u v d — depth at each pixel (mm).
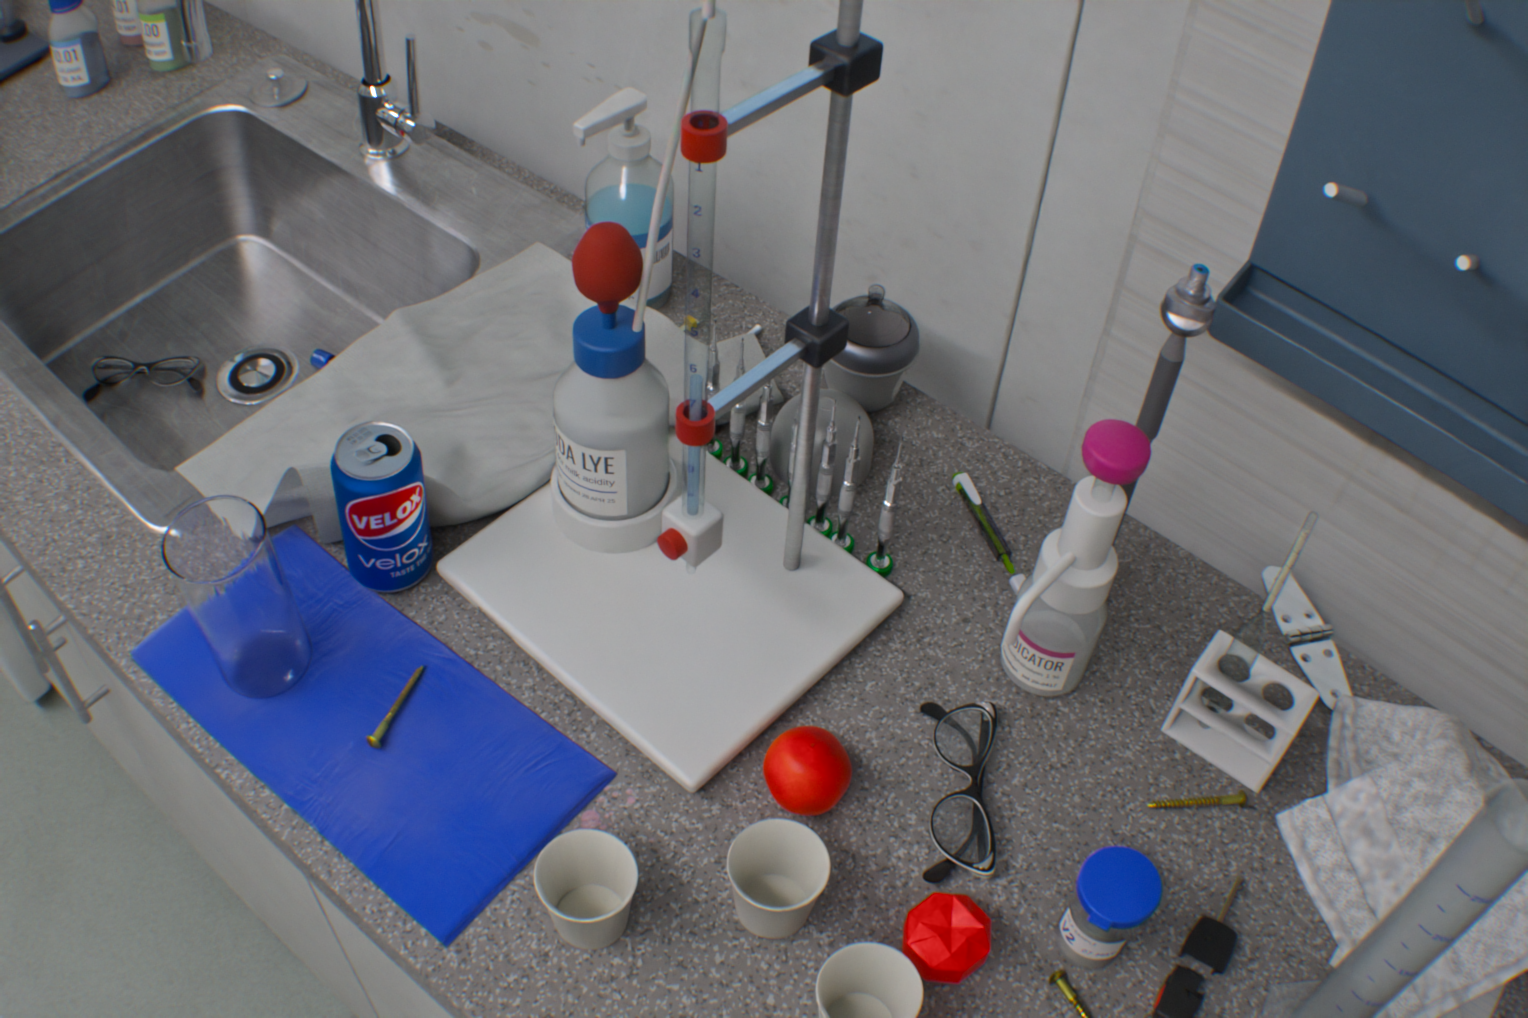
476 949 811
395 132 1294
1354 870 851
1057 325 1077
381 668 941
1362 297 858
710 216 1278
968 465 1099
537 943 817
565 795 883
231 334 1412
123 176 1354
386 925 817
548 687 942
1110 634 994
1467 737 894
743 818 883
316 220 1421
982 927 792
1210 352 989
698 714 908
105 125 1387
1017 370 1135
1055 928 838
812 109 1113
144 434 1311
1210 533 1091
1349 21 749
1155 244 967
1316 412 952
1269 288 916
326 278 1470
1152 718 946
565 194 1311
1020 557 1038
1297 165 835
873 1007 797
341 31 1506
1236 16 813
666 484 992
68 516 1017
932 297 1151
